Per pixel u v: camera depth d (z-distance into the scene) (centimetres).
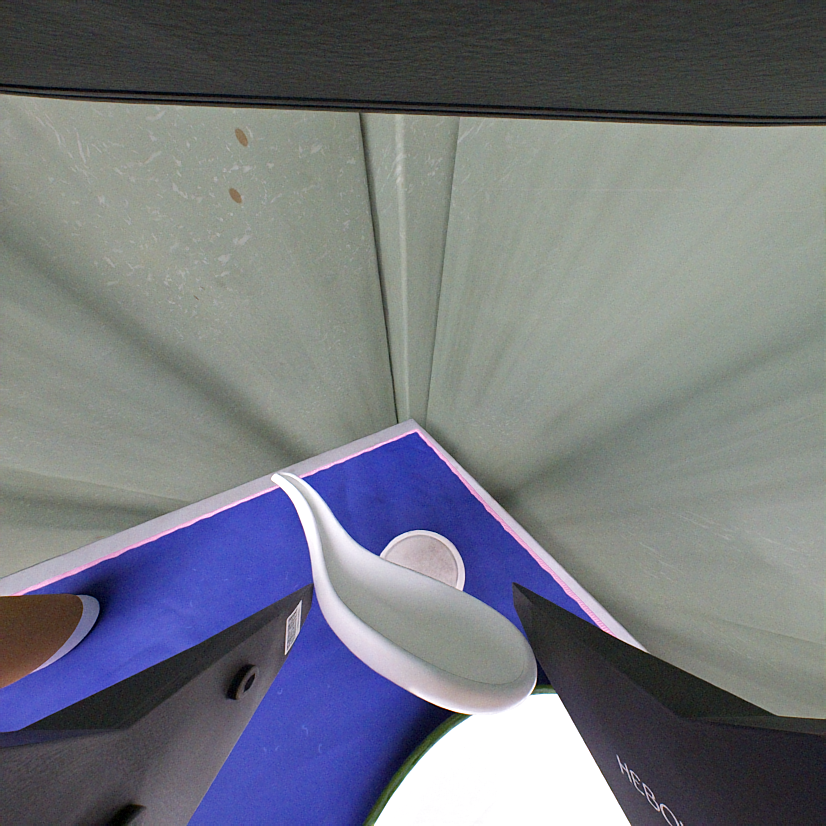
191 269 13.1
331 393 26.9
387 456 26.0
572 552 23.8
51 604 14.0
